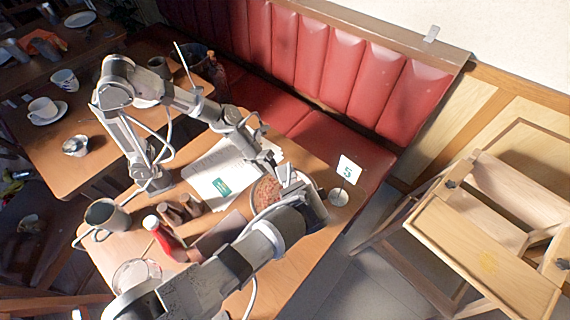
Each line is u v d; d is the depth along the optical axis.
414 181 1.430
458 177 0.793
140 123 0.526
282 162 0.834
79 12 1.472
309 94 1.373
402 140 1.143
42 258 0.962
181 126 1.693
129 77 0.461
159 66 0.980
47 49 1.146
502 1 0.690
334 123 1.312
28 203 1.094
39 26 1.396
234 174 0.811
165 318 0.227
